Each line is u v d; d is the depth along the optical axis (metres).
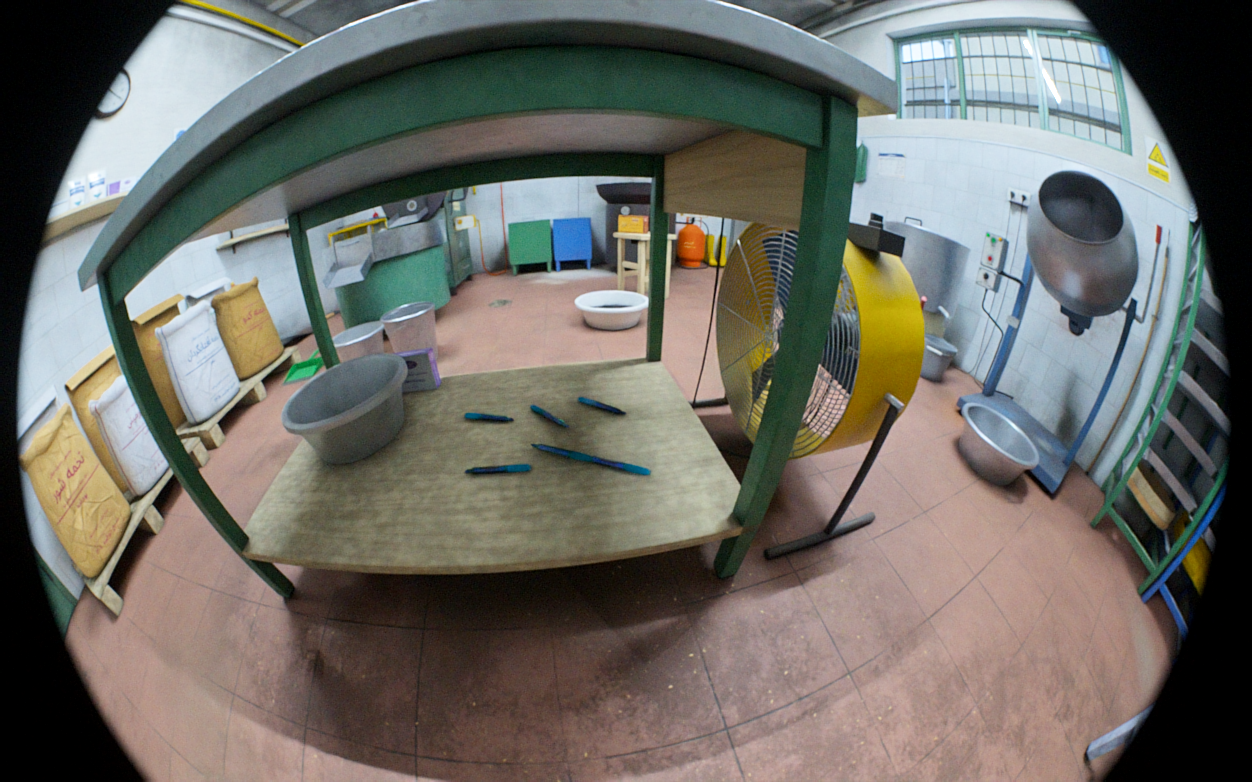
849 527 0.664
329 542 0.421
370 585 0.536
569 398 0.819
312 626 0.416
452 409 0.775
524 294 2.423
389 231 1.379
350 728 0.277
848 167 0.227
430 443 0.663
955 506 0.683
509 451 0.651
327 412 0.676
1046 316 0.857
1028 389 1.057
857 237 0.448
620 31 0.138
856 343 0.647
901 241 0.410
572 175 0.680
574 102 0.184
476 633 0.495
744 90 0.190
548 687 0.427
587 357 1.452
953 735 0.214
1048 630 0.259
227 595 0.373
